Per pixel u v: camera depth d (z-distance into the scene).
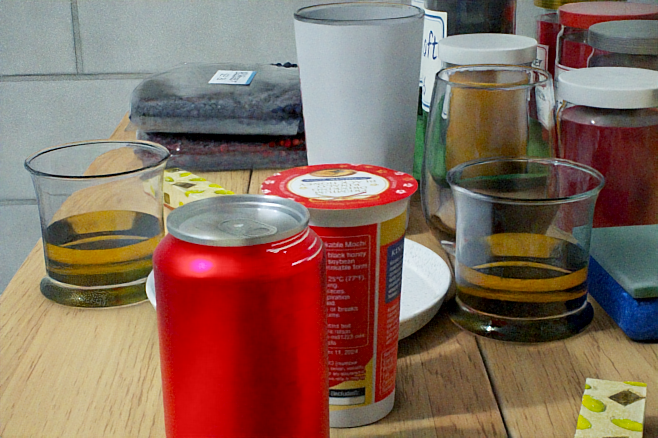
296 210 0.435
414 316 0.586
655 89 0.690
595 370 0.564
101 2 1.685
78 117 1.741
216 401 0.411
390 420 0.520
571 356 0.580
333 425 0.513
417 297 0.640
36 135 1.750
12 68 1.715
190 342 0.407
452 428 0.511
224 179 0.900
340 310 0.491
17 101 1.732
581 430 0.467
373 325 0.498
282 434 0.418
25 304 0.661
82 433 0.514
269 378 0.409
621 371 0.563
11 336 0.618
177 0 1.686
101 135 1.751
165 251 0.413
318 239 0.425
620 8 0.937
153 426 0.519
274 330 0.404
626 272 0.598
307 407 0.423
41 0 1.683
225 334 0.401
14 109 1.736
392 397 0.526
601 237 0.651
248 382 0.407
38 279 0.699
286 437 0.420
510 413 0.524
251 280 0.396
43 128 1.746
